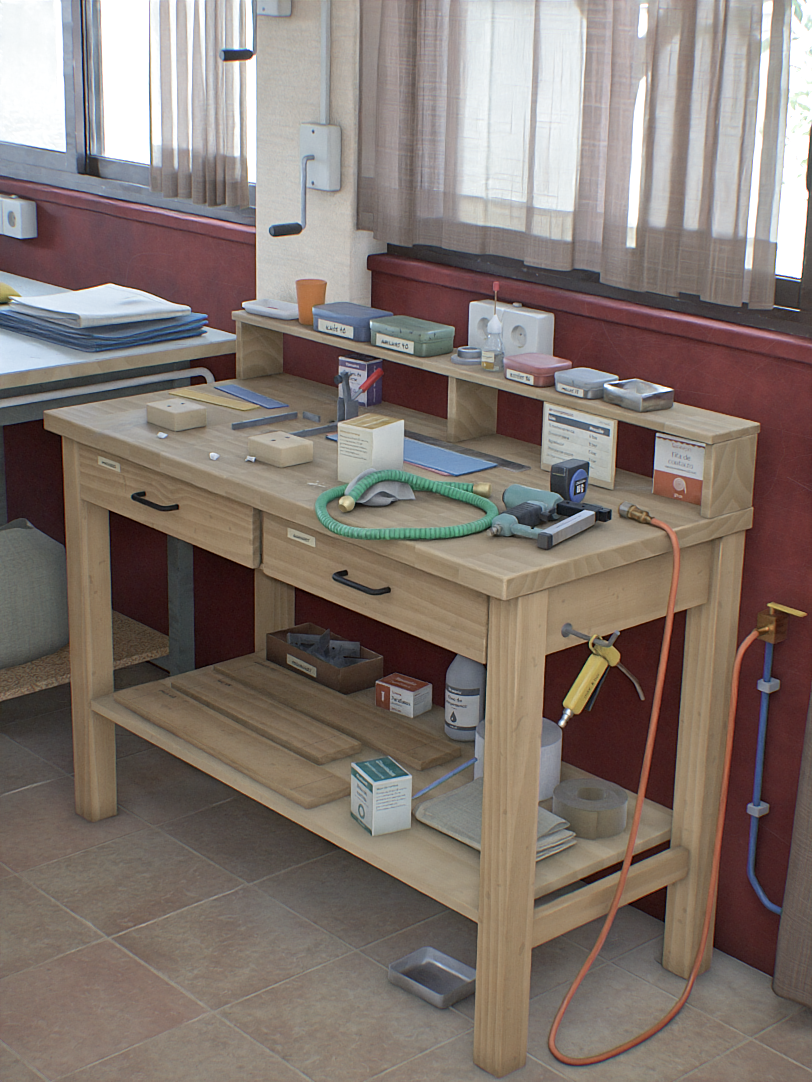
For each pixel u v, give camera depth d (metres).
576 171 3.096
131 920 3.322
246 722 3.478
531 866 2.806
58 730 4.102
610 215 3.038
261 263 3.780
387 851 3.029
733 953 3.238
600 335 3.197
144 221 4.128
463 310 3.438
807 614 2.980
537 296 3.275
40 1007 3.049
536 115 3.122
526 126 3.186
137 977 3.142
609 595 2.803
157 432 3.318
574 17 3.024
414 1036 2.989
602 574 2.780
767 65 2.801
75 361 3.574
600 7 3.019
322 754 3.338
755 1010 3.082
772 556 3.010
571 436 3.056
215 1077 2.872
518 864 2.784
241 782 3.266
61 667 3.948
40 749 4.005
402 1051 2.949
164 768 3.926
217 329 4.020
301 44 3.560
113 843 3.600
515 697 2.688
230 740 3.388
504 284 3.331
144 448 3.223
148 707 3.525
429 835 3.086
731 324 3.010
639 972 3.188
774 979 3.011
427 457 3.176
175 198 4.109
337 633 3.907
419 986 3.087
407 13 3.303
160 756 3.983
